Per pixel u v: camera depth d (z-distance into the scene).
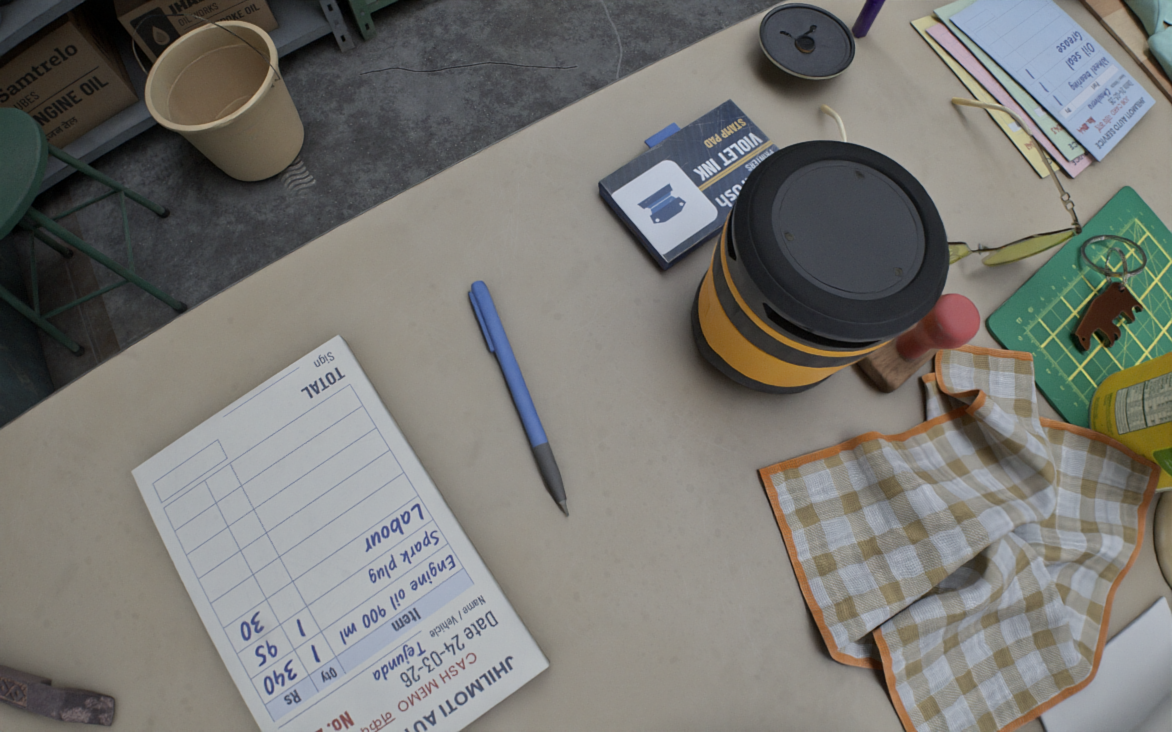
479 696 0.281
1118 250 0.341
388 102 1.467
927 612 0.284
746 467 0.326
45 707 0.266
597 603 0.305
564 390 0.337
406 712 0.278
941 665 0.294
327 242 0.362
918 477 0.306
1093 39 0.418
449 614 0.292
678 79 0.401
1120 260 0.365
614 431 0.331
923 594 0.306
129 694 0.285
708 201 0.359
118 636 0.293
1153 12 0.409
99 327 1.285
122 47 1.402
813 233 0.241
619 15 1.560
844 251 0.238
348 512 0.305
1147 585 0.308
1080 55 0.413
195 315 0.347
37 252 1.339
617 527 0.316
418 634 0.289
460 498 0.319
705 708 0.291
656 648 0.299
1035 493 0.305
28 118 0.923
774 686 0.294
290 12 1.430
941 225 0.241
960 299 0.286
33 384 1.174
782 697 0.293
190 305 1.303
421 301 0.352
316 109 1.460
